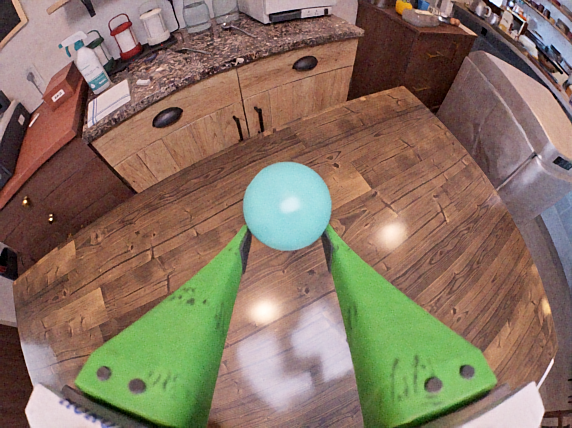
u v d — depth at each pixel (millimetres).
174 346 51
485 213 538
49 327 437
